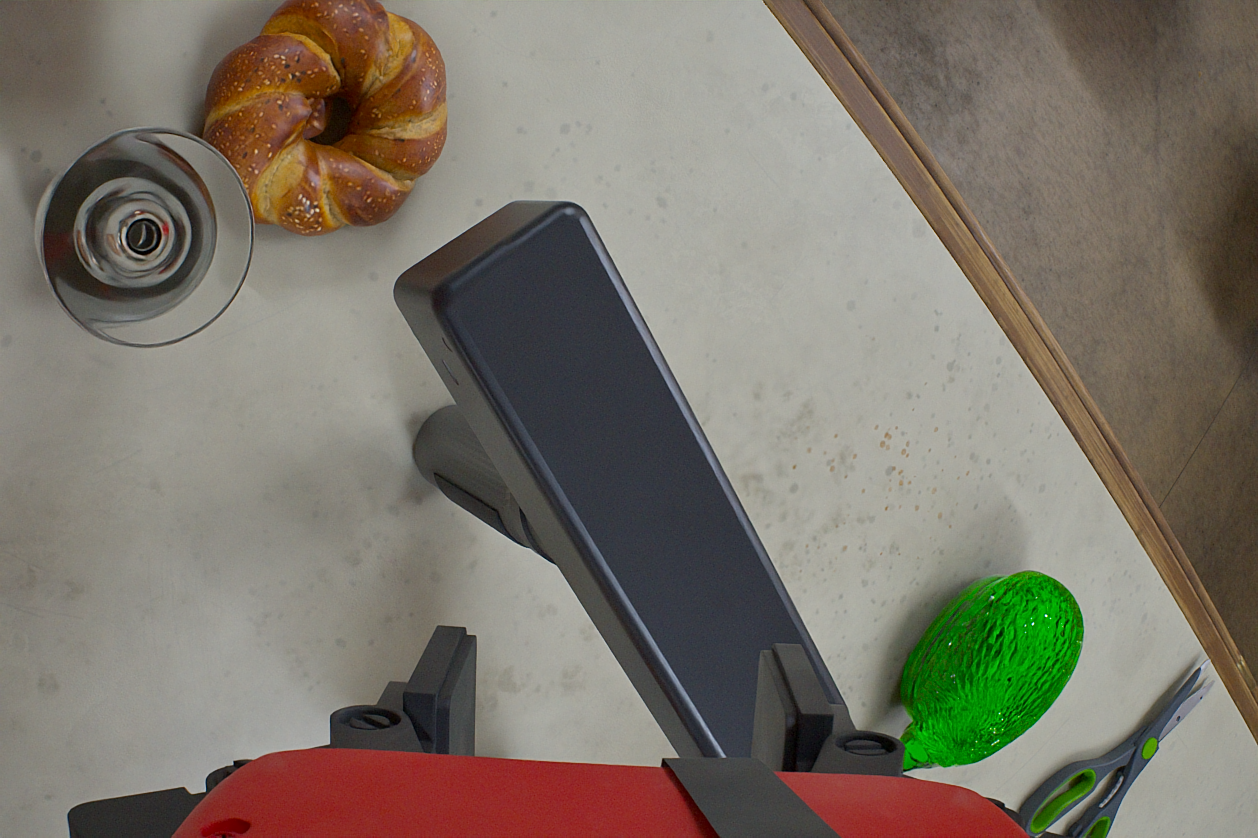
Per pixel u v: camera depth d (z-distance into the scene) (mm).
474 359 343
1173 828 943
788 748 184
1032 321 755
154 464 512
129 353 499
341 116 525
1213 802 969
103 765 521
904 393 704
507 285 343
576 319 355
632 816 127
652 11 587
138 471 509
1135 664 864
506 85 559
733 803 129
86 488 499
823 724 183
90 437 497
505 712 617
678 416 377
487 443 382
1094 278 1835
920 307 699
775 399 662
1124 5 1780
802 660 209
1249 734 976
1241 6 1932
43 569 495
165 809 153
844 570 706
